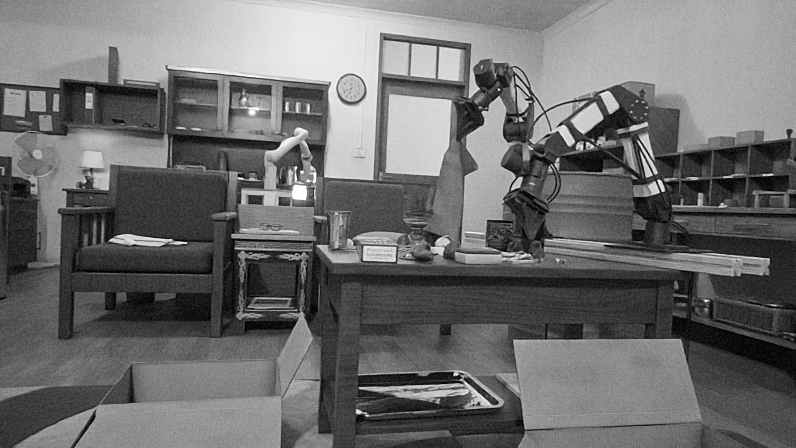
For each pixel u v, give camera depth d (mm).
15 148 4843
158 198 3020
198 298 3298
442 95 5859
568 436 1123
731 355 2704
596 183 2407
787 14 3106
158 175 3028
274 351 2385
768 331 2408
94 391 1776
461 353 2499
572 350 1202
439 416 1294
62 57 4899
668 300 1326
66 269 2415
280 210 3390
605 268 1257
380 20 5560
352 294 1142
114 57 4760
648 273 1281
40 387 1790
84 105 4950
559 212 2444
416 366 2258
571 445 1126
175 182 3046
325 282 1513
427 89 5817
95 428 1135
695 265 1267
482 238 1992
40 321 2735
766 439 1660
